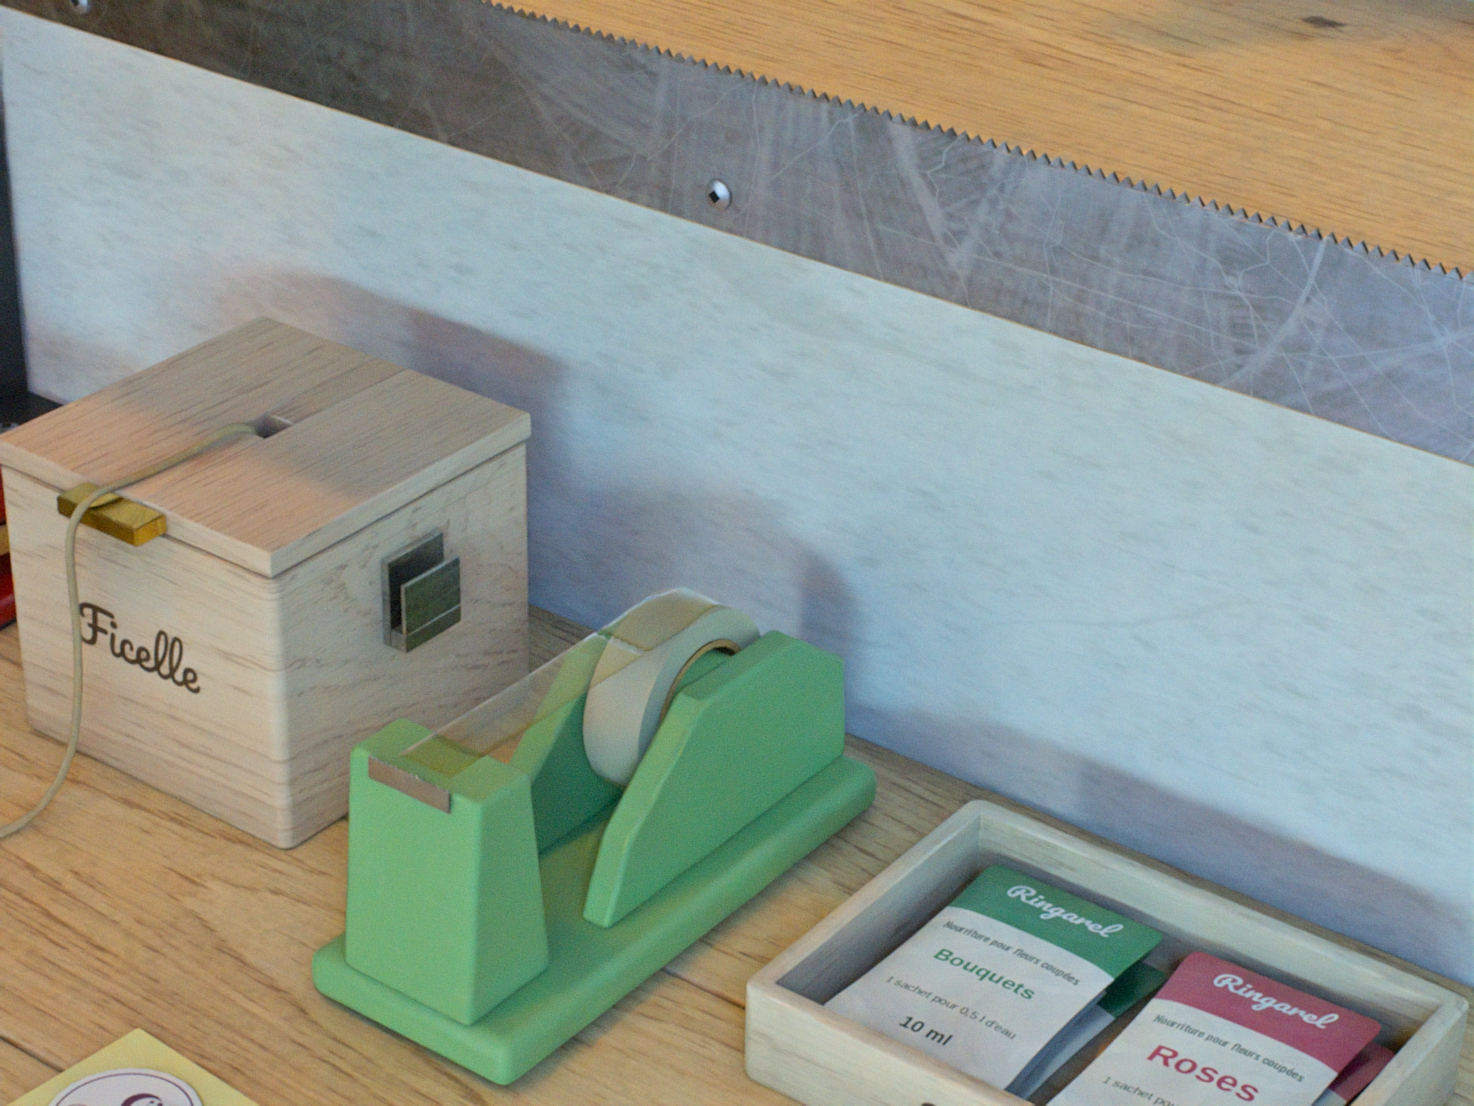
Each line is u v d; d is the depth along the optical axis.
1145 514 0.838
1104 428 0.835
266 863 0.866
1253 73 0.670
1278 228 0.552
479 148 0.666
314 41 0.684
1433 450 0.549
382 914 0.783
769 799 0.864
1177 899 0.813
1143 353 0.580
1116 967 0.797
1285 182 0.614
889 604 0.908
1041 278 0.588
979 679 0.897
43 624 0.900
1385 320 0.545
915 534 0.891
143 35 0.718
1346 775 0.830
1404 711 0.811
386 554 0.865
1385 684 0.811
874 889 0.810
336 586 0.851
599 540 0.973
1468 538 0.779
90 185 1.059
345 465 0.869
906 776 0.913
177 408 0.898
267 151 0.998
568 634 0.982
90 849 0.871
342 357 0.931
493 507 0.900
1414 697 0.807
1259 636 0.830
